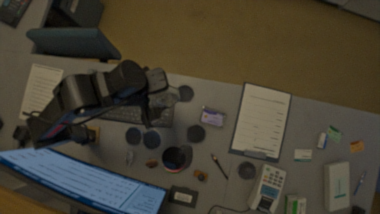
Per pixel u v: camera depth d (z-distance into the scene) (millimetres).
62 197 445
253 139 881
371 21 1670
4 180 871
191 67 1675
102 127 908
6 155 523
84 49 912
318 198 849
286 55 1662
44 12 977
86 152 900
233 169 876
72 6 1298
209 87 910
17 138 803
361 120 874
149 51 1698
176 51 1691
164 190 721
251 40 1681
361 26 1668
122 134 903
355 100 1608
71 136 583
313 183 857
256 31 1687
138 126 904
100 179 639
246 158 878
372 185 841
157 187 732
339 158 862
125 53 1703
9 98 938
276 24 1689
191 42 1694
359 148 861
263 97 895
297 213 770
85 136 733
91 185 568
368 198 836
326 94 1622
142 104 488
